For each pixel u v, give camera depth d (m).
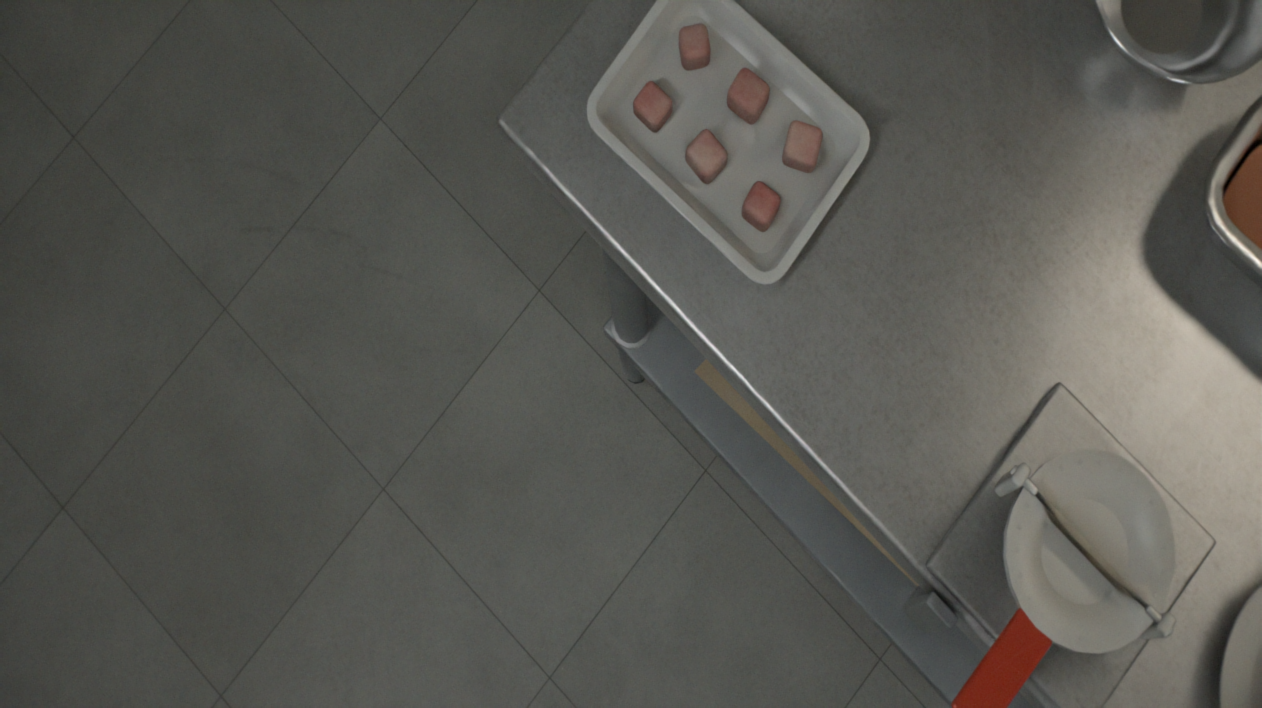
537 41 1.959
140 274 1.917
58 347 1.903
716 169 0.995
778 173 1.013
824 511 1.606
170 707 1.823
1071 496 0.927
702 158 0.994
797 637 1.820
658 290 1.006
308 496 1.863
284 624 1.837
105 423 1.885
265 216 1.927
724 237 1.001
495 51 1.958
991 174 1.014
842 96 1.026
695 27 1.007
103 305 1.911
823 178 1.011
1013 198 1.011
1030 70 1.026
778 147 1.017
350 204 1.927
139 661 1.833
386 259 1.913
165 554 1.855
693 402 1.630
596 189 1.019
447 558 1.846
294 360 1.893
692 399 1.630
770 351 0.997
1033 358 0.992
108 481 1.872
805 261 1.007
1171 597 0.951
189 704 1.823
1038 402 0.987
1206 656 0.956
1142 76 1.024
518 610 1.833
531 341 1.891
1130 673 0.955
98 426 1.884
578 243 1.911
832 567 1.596
